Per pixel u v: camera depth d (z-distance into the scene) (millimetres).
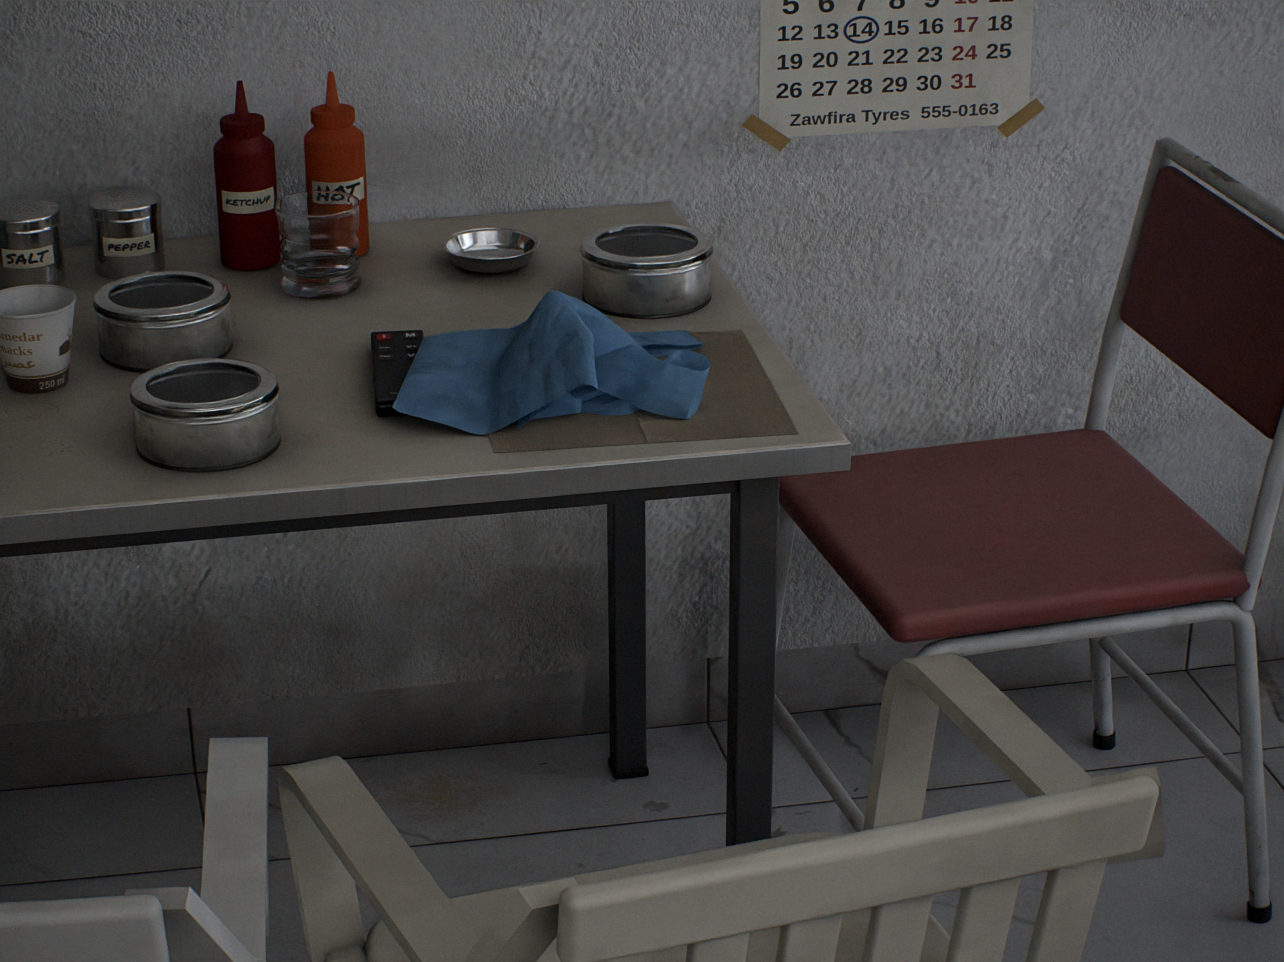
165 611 3242
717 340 2718
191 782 3334
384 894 2004
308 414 2559
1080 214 3242
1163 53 3166
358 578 3274
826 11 3059
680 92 3072
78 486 2418
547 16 2999
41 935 1766
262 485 2419
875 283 3230
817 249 3195
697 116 3089
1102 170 3221
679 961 2290
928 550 2884
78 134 2953
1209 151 3237
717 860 1819
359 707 3356
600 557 3326
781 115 3107
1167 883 3125
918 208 3196
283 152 3011
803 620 3425
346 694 3344
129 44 2918
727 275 3187
